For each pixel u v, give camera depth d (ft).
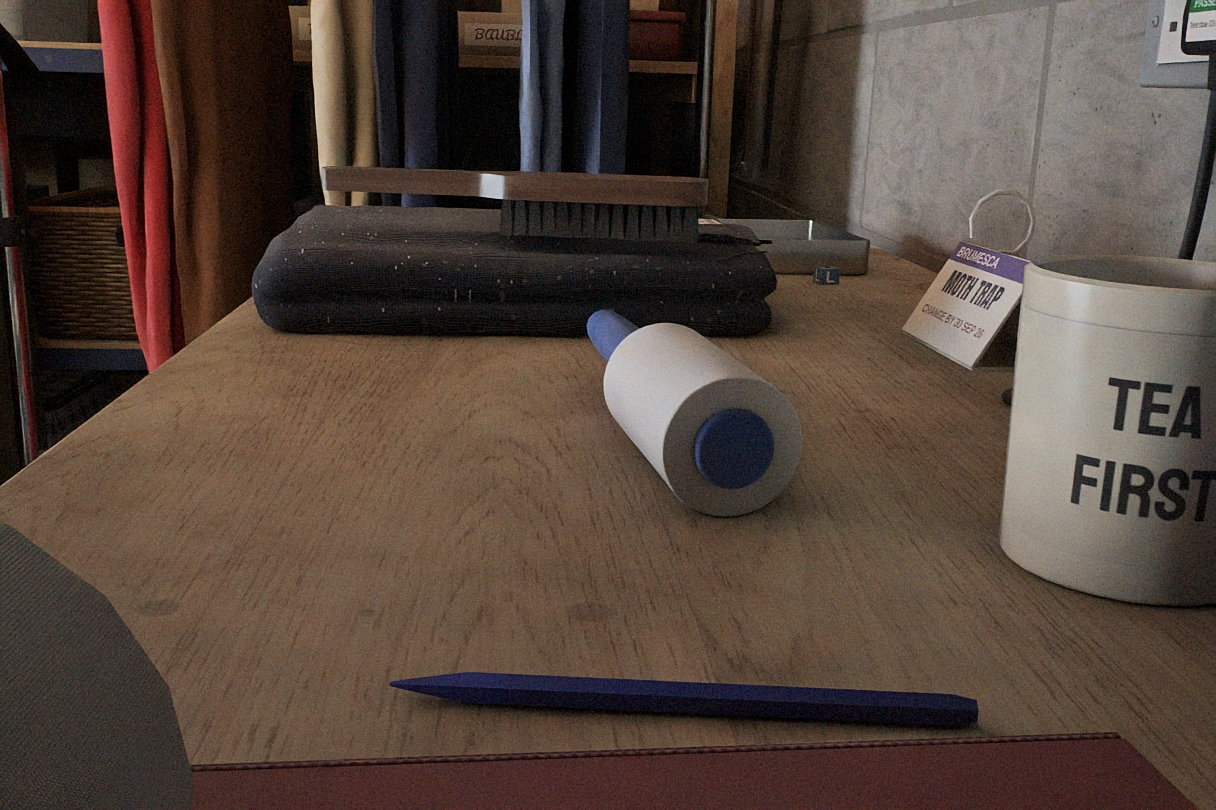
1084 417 1.171
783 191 5.779
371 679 0.994
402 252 2.350
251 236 5.202
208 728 0.911
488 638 1.075
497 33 6.496
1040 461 1.222
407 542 1.297
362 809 0.713
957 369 2.225
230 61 4.675
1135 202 2.458
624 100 4.397
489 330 2.393
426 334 2.401
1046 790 0.754
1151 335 1.119
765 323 2.462
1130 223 2.477
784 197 5.783
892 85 4.096
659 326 1.648
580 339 2.397
